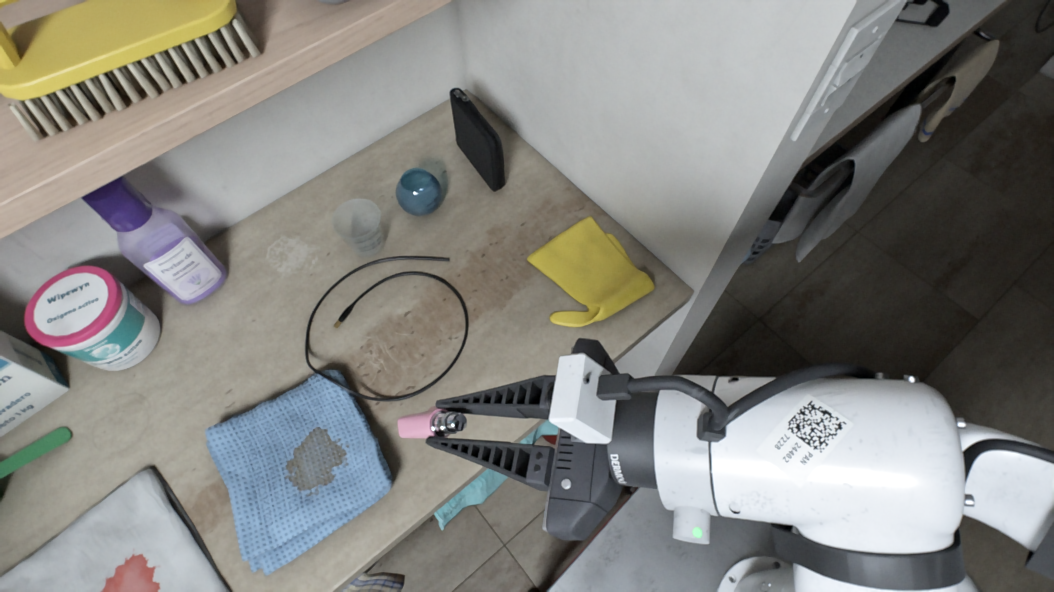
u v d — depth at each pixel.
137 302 0.720
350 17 0.411
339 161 0.898
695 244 0.712
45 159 0.354
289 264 0.811
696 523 0.295
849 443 0.258
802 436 0.268
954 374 1.597
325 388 0.688
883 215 1.857
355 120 0.862
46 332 0.653
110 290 0.678
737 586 0.653
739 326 1.685
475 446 0.379
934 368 1.609
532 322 0.757
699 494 0.291
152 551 0.628
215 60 0.380
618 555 0.684
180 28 0.355
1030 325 1.661
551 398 0.300
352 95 0.827
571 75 0.712
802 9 0.431
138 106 0.374
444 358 0.736
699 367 1.628
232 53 0.393
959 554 0.258
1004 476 0.329
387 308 0.773
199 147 0.728
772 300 1.722
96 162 0.358
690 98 0.575
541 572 1.390
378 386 0.721
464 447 0.383
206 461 0.682
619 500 1.464
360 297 0.777
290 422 0.673
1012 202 1.867
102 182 0.369
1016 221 1.832
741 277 1.763
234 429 0.665
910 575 0.256
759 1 0.455
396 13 0.424
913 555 0.257
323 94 0.794
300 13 0.415
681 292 0.772
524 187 0.865
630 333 0.746
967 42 2.230
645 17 0.559
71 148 0.358
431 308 0.771
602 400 0.290
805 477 0.265
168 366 0.742
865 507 0.257
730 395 0.295
